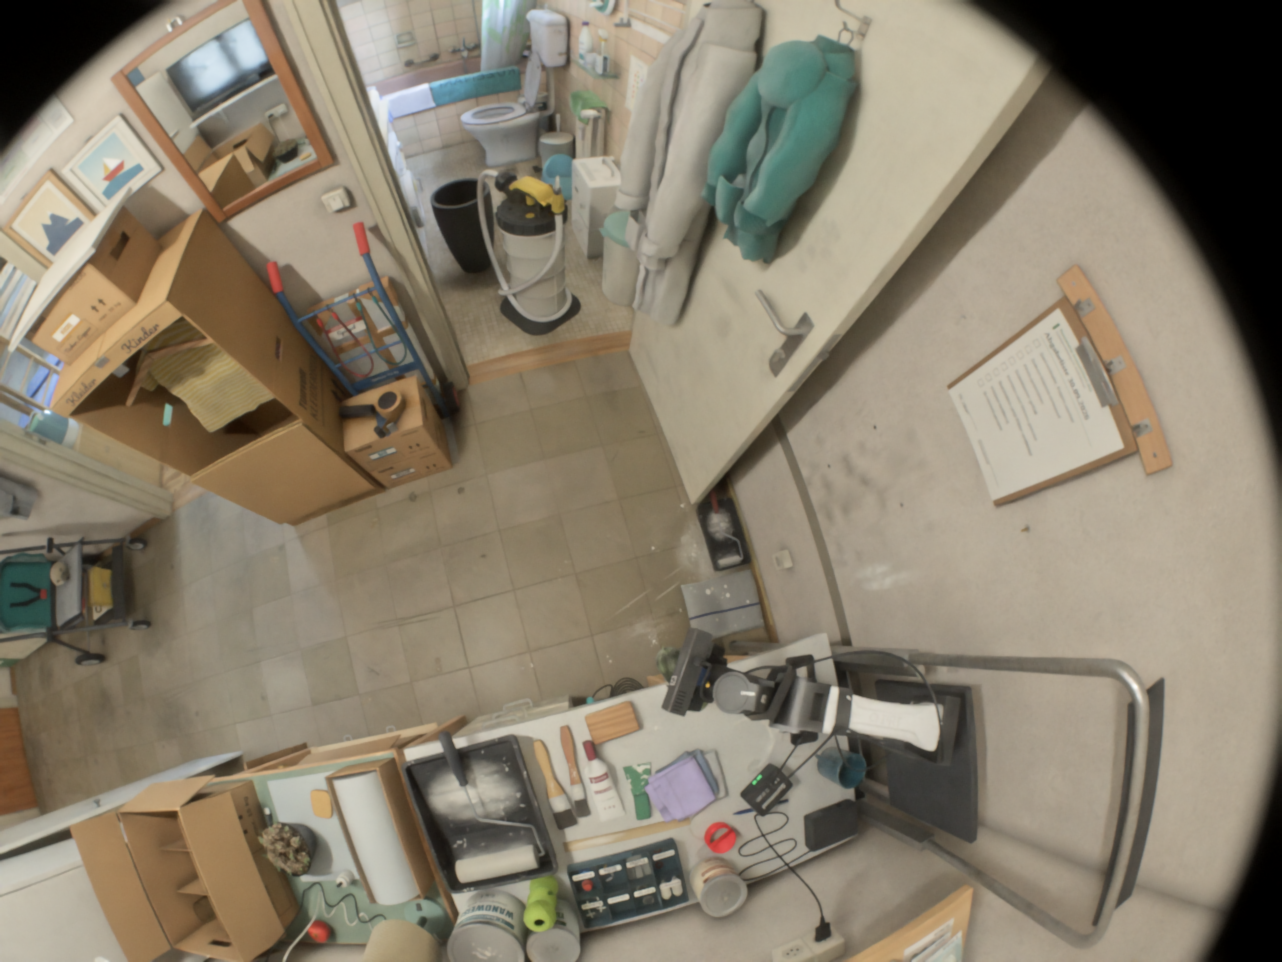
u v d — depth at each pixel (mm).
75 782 1632
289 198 634
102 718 1674
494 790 852
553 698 1608
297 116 404
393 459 1527
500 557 1731
